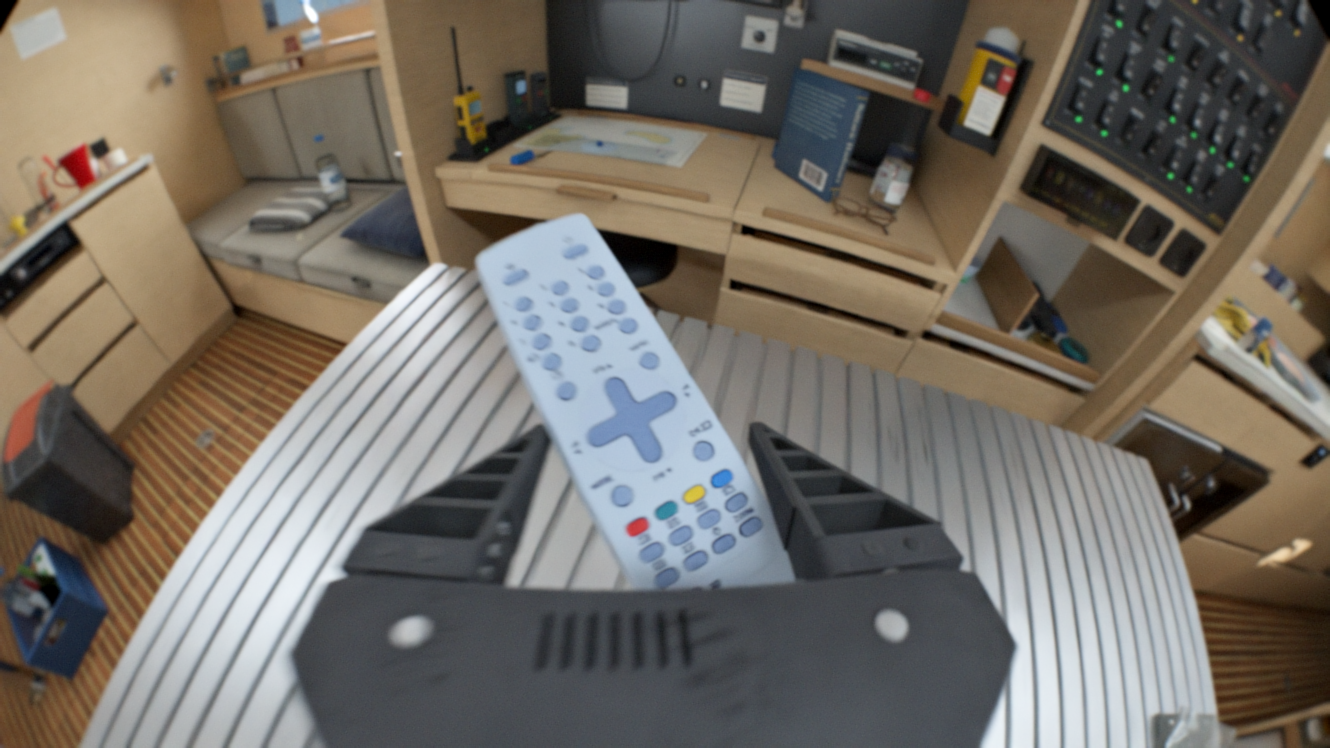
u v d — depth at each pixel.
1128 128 0.366
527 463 0.129
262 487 0.366
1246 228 0.324
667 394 0.151
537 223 1.352
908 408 0.518
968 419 0.514
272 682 0.247
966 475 0.453
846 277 0.760
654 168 0.829
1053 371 0.724
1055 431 0.512
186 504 0.960
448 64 0.721
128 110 0.839
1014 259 0.756
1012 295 0.750
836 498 0.110
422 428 0.443
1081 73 0.358
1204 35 0.213
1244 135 0.256
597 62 0.986
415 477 0.411
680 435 0.147
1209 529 0.707
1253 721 0.517
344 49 1.215
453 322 0.560
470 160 0.823
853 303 0.795
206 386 1.289
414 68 0.644
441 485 0.113
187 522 0.923
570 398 0.149
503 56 0.871
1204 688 0.236
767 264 0.795
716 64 0.957
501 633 0.062
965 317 0.799
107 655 0.569
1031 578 0.364
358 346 0.518
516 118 0.932
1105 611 0.329
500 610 0.066
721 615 0.067
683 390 0.153
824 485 0.123
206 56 1.079
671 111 1.088
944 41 0.728
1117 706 0.255
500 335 0.548
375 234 1.040
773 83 0.954
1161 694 0.250
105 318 0.878
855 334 0.845
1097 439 0.714
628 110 1.115
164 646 0.230
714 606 0.068
